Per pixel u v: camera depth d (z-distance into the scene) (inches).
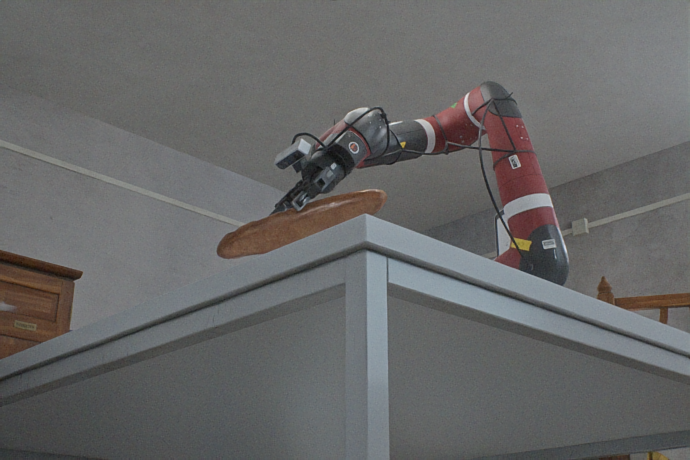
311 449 85.33
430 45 172.95
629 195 216.56
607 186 221.52
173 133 205.52
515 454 87.51
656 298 182.34
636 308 182.87
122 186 199.02
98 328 49.43
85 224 190.42
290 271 38.66
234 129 203.83
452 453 87.92
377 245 35.92
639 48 174.06
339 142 70.63
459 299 39.18
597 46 173.39
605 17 164.71
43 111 190.40
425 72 181.85
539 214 79.10
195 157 216.76
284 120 200.03
